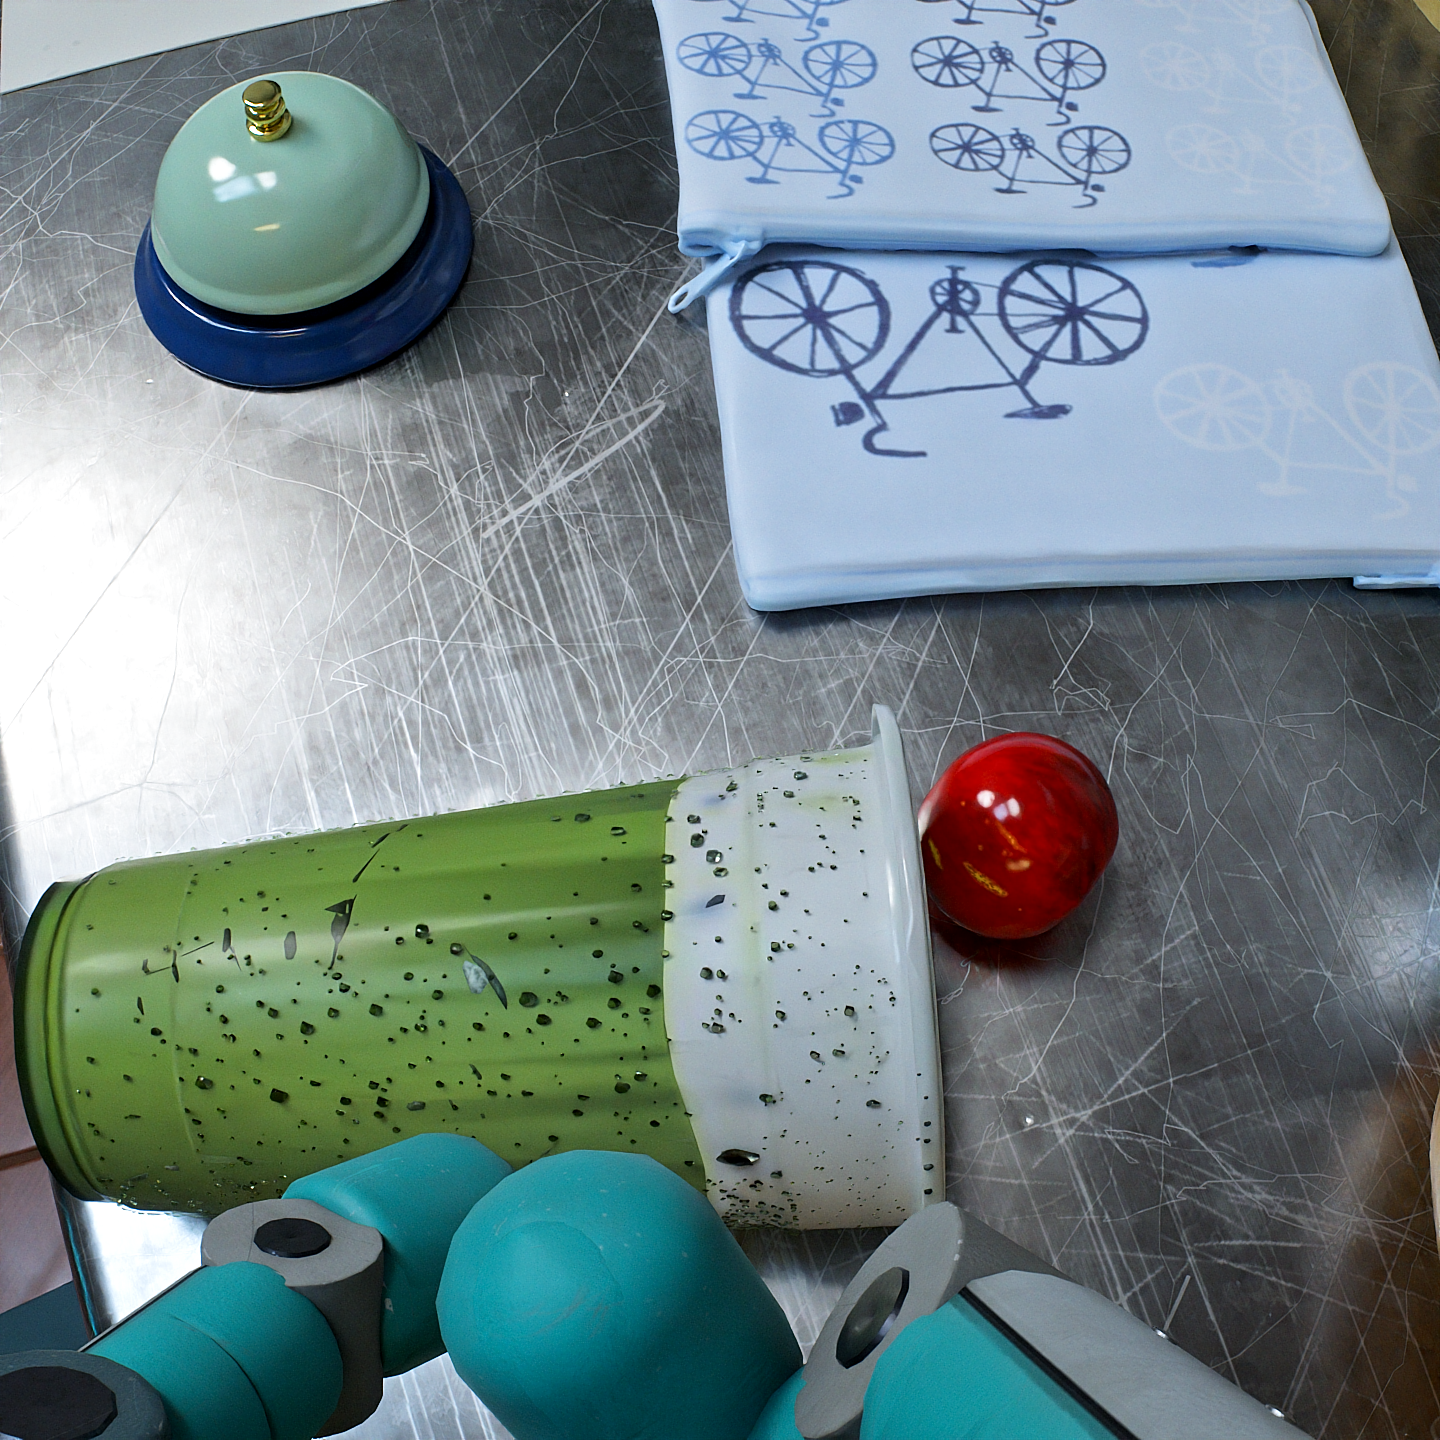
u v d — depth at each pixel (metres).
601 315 0.398
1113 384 0.385
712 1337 0.130
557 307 0.399
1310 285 0.398
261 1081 0.261
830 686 0.361
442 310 0.396
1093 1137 0.325
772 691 0.360
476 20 0.438
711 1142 0.256
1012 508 0.367
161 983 0.265
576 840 0.270
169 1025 0.263
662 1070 0.253
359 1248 0.175
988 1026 0.333
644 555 0.373
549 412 0.387
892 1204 0.263
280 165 0.359
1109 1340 0.099
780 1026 0.250
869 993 0.249
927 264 0.399
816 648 0.365
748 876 0.258
